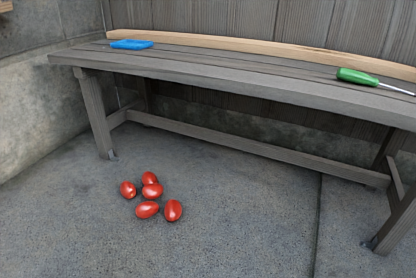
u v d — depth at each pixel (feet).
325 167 2.299
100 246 2.014
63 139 3.327
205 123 3.654
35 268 1.785
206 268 1.880
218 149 3.308
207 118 3.587
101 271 1.821
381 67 1.934
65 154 3.144
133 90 3.957
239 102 3.210
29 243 1.978
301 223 2.263
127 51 2.395
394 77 1.921
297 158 2.389
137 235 2.127
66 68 3.064
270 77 1.719
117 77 3.939
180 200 2.498
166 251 2.001
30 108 2.738
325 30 2.320
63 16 2.821
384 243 1.843
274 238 2.123
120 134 3.603
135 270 1.846
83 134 3.588
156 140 3.477
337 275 1.803
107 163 3.001
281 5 2.368
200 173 2.869
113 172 2.856
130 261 1.910
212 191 2.617
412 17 1.868
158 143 3.410
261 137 3.346
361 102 1.381
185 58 2.149
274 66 1.982
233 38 2.609
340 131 2.803
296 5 2.316
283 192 2.621
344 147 2.881
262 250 2.021
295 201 2.508
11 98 2.482
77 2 2.937
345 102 1.387
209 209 2.402
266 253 1.996
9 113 2.504
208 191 2.616
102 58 2.154
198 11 2.799
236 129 3.461
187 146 3.358
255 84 1.586
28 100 2.687
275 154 2.480
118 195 2.539
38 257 1.872
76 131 3.514
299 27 2.418
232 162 3.063
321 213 2.366
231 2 2.570
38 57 2.652
